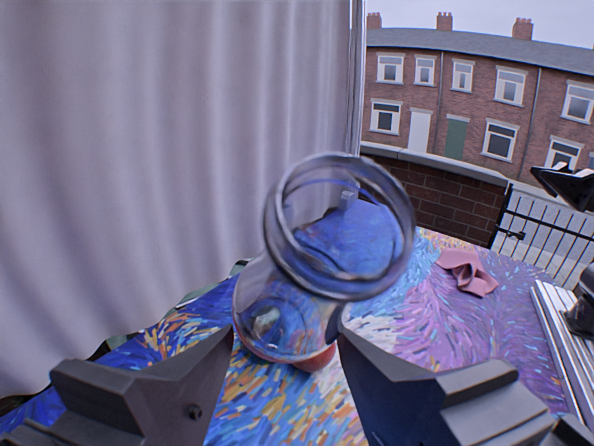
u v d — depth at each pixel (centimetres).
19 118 13.8
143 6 19.1
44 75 13.9
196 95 31.4
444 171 112.0
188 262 41.2
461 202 111.4
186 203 37.3
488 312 36.7
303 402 25.0
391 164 129.5
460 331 33.6
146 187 30.1
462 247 61.8
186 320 36.8
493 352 27.9
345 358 9.6
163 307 36.8
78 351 23.9
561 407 16.0
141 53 22.2
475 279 44.8
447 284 46.4
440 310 39.2
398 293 44.8
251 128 43.6
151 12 20.5
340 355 10.3
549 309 29.4
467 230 113.7
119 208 26.2
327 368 30.0
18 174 15.2
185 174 35.4
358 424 21.7
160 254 35.0
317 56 52.3
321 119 62.7
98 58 17.4
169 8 22.1
